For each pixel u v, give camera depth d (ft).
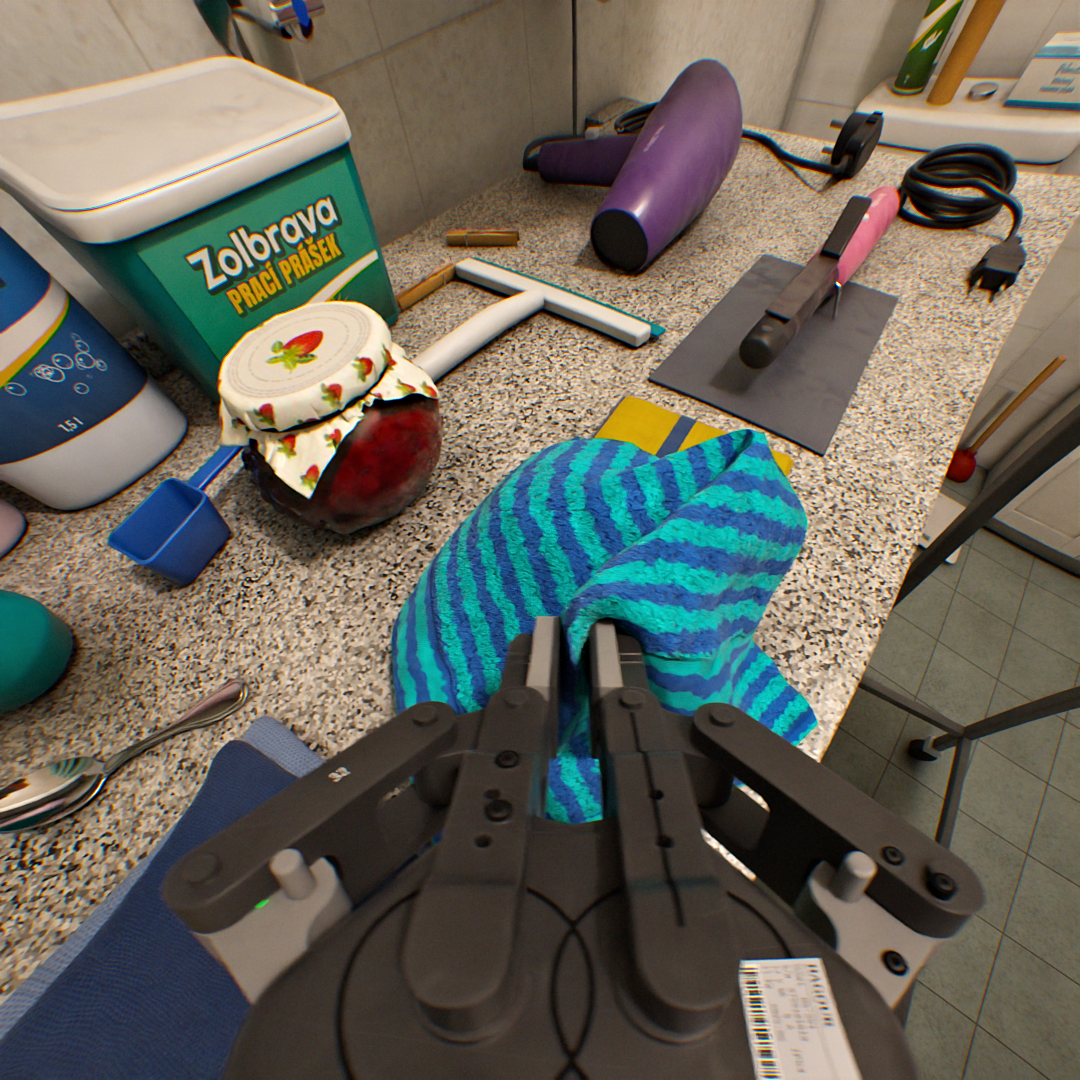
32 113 0.789
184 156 0.732
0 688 0.691
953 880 0.199
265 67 1.010
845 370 1.039
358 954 0.184
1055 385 3.853
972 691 3.697
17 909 0.636
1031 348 3.775
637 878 0.200
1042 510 3.818
